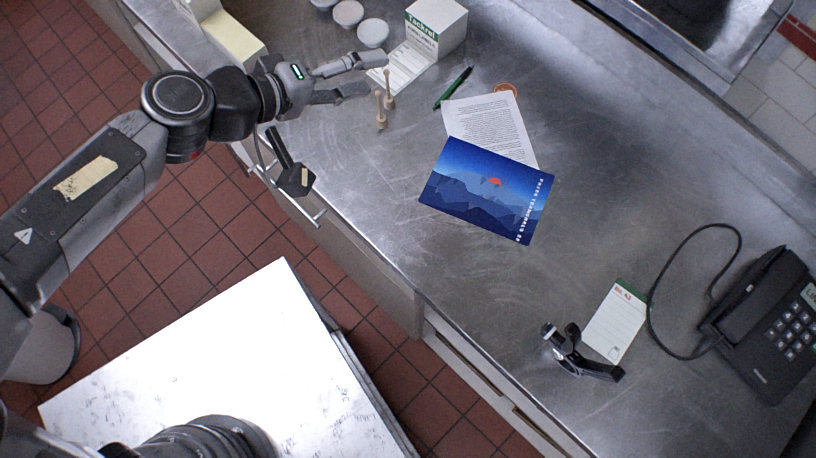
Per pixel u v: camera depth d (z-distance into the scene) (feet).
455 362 5.224
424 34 3.289
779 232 2.959
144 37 5.244
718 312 2.686
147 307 5.862
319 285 5.933
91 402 3.027
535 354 2.744
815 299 2.589
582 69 3.398
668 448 2.543
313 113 3.304
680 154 3.160
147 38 5.237
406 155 3.183
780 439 2.524
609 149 3.178
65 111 6.891
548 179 3.102
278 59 1.569
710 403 2.617
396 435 4.879
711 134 3.084
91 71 7.131
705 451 2.527
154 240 6.161
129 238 6.176
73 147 6.670
